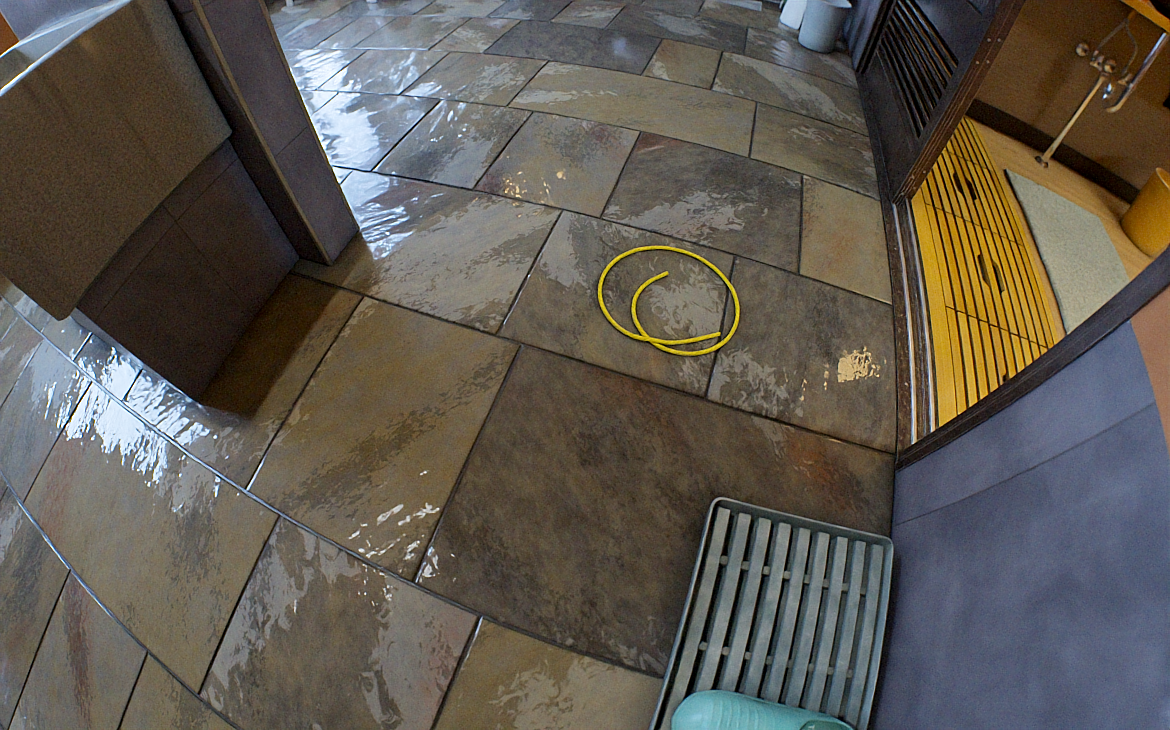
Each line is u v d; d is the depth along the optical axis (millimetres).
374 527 691
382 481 732
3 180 322
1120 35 852
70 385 811
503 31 1620
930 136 894
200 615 592
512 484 735
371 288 940
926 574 540
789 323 894
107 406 786
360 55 1573
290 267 970
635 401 809
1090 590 263
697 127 1247
